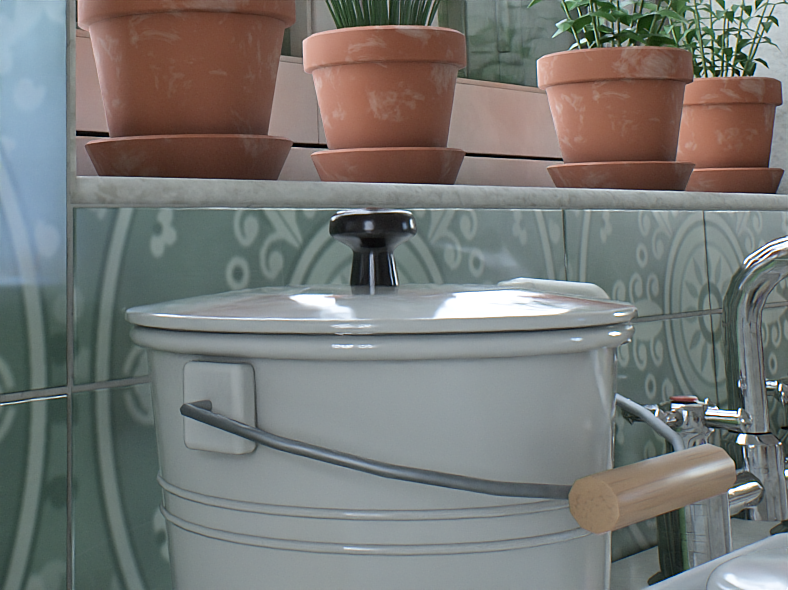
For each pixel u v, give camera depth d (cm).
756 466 83.8
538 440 43.7
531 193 85.3
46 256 55.6
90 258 57.3
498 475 43.0
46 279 55.5
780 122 131.8
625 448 89.2
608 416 46.7
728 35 129.7
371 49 84.4
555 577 43.9
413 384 42.6
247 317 43.7
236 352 43.8
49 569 54.2
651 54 107.1
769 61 132.9
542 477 43.7
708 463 45.0
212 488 45.1
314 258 68.1
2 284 53.8
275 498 43.5
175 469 47.0
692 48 131.0
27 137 55.5
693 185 122.7
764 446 84.0
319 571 42.9
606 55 107.3
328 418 42.9
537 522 43.6
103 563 56.2
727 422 77.5
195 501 45.8
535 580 43.4
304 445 41.0
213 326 44.1
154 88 71.2
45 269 55.5
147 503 58.3
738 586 28.1
